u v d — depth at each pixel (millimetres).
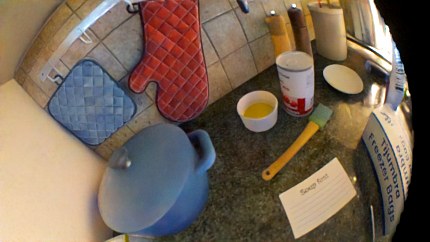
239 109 291
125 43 280
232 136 308
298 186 166
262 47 319
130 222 184
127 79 333
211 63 338
